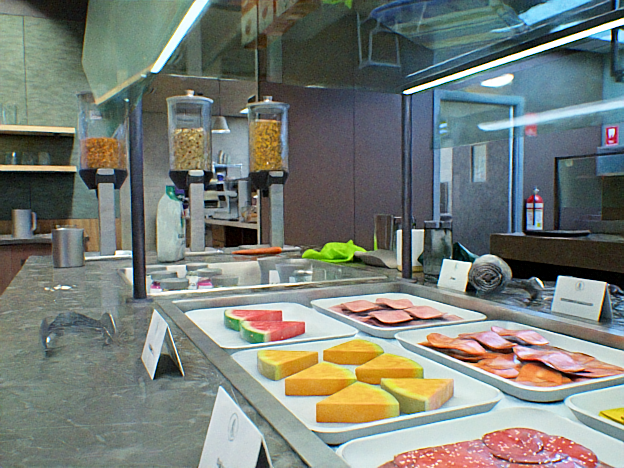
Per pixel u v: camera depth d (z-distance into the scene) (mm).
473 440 486
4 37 3777
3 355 684
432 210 5253
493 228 5907
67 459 403
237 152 10322
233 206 6294
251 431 317
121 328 826
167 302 1023
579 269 3105
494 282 1080
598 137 6093
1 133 3778
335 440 491
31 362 652
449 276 1186
